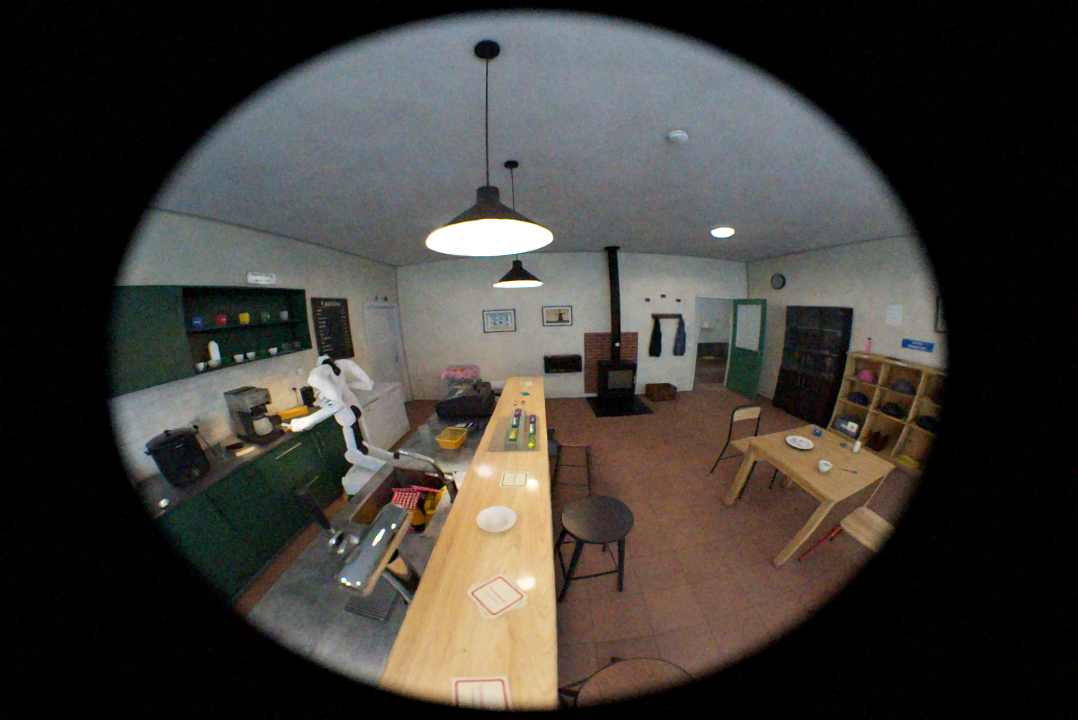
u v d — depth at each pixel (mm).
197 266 933
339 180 1132
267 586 651
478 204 497
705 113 611
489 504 681
